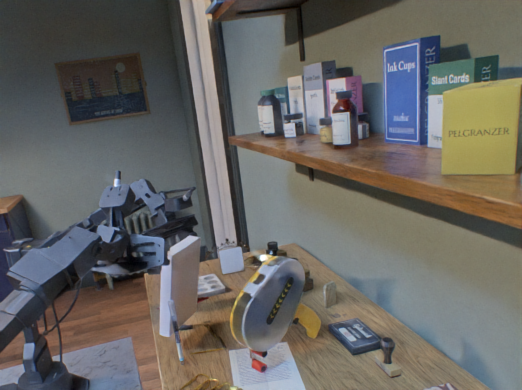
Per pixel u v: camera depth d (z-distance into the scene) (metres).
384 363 0.810
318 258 1.424
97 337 2.996
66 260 0.577
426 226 0.850
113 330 3.060
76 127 3.528
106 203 0.703
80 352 1.420
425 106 0.693
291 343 0.948
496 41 0.617
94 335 3.029
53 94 3.426
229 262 1.356
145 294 3.573
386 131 0.786
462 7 0.662
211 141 3.186
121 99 3.530
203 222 3.890
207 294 1.225
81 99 3.469
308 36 1.178
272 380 0.836
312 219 1.408
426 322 0.914
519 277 0.659
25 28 3.262
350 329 0.940
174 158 3.758
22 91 3.376
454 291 0.809
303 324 0.927
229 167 3.822
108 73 3.456
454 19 0.682
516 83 0.440
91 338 2.994
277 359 0.899
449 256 0.803
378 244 1.039
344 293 1.135
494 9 0.609
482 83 0.527
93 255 0.609
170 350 0.990
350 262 1.203
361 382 0.796
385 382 0.787
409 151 0.675
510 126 0.447
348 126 0.771
